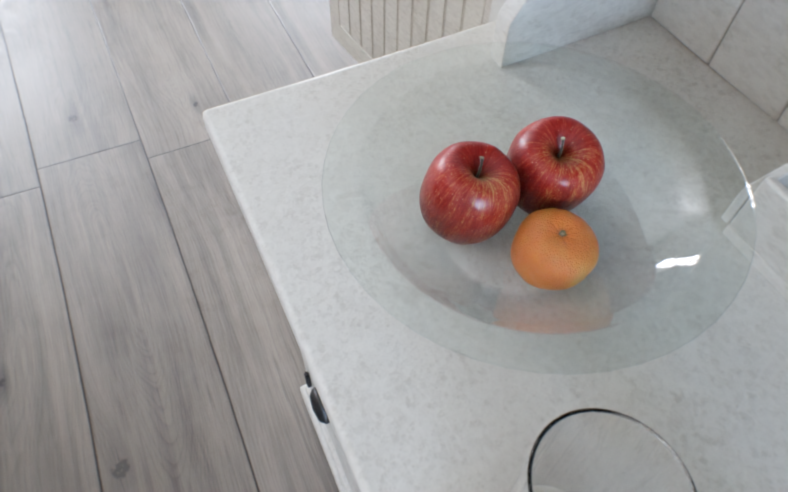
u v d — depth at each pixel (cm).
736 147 58.6
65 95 173.8
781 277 49.4
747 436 43.6
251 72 180.1
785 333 48.0
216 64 181.9
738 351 47.1
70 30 189.3
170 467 117.9
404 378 45.6
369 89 63.1
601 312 48.8
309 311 48.7
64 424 122.6
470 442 43.1
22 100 172.4
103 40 187.0
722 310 49.0
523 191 49.8
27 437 121.4
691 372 46.1
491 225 47.6
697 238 52.8
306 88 63.1
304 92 62.8
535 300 49.4
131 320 135.0
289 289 49.8
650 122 60.5
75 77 177.9
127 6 196.2
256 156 57.9
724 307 49.2
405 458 42.4
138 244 146.1
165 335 133.0
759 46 59.1
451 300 49.3
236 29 190.9
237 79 178.4
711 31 63.1
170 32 189.7
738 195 50.2
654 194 55.5
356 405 44.5
